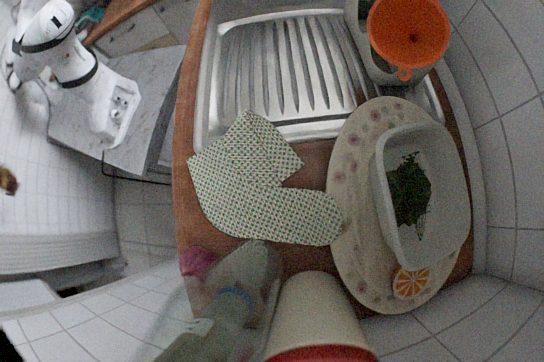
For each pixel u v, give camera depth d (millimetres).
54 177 633
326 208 254
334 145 278
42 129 532
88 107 308
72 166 819
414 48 231
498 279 153
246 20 378
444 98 306
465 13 188
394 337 163
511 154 171
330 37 355
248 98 333
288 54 347
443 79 308
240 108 330
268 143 297
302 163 292
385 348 147
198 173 299
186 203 294
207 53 358
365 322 223
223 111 330
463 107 278
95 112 316
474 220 247
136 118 405
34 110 443
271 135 299
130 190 1245
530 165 129
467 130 273
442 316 160
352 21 323
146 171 388
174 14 643
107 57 712
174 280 439
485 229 223
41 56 106
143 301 277
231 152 293
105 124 341
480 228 232
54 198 606
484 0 129
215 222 280
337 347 89
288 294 202
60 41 128
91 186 996
